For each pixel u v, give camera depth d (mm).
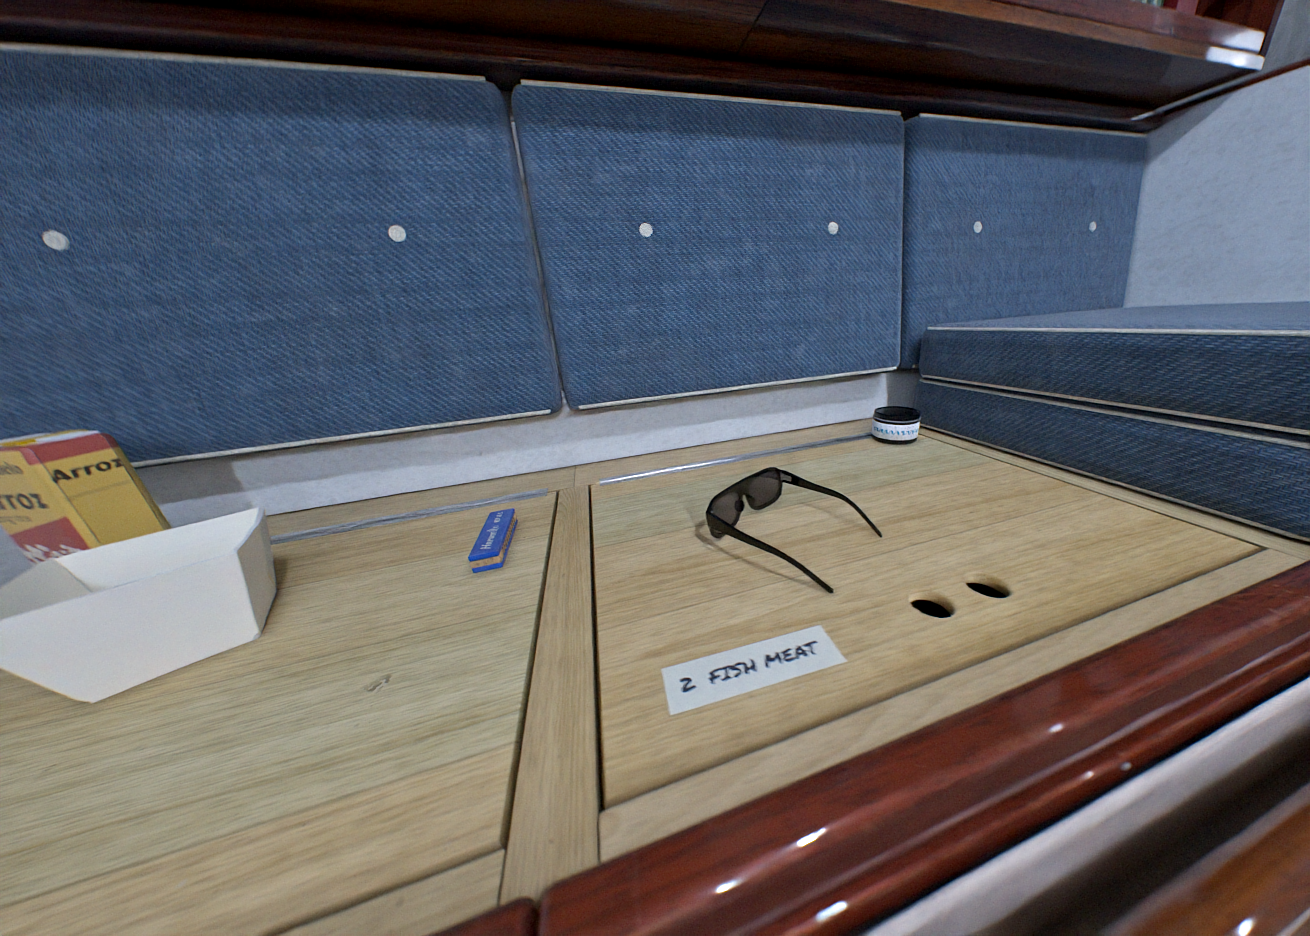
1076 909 339
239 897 174
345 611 356
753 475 466
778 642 290
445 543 460
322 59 442
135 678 288
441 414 538
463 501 571
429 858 183
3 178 382
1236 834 384
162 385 448
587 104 513
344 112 446
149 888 178
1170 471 427
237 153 427
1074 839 229
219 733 250
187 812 207
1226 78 691
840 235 655
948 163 686
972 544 389
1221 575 324
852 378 795
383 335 501
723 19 476
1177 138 782
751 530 442
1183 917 180
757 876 154
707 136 564
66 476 354
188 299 440
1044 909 271
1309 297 669
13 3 354
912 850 193
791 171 609
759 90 574
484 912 149
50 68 376
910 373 835
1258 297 720
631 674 272
